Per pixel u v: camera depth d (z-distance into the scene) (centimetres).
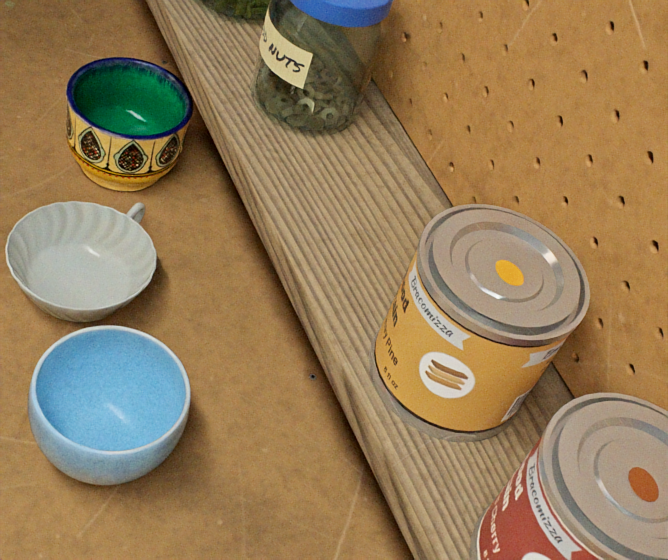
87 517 59.5
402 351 43.4
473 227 43.2
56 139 78.9
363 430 45.2
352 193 53.9
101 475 56.3
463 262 41.9
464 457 44.6
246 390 68.0
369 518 64.1
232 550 60.4
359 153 56.2
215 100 56.1
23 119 79.4
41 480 60.3
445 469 44.0
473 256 42.1
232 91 56.9
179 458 63.5
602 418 37.9
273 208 51.7
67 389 61.9
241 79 57.8
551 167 47.0
